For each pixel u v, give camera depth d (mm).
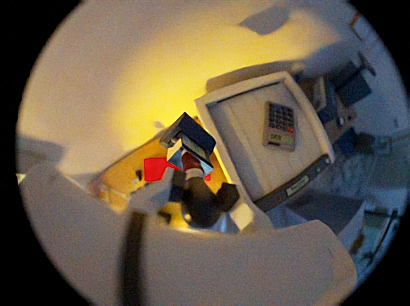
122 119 282
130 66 154
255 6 98
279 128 284
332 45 186
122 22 58
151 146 499
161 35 126
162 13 82
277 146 277
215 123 317
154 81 230
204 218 60
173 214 445
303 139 295
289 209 983
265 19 134
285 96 320
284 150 284
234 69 307
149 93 258
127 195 427
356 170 1066
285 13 105
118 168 494
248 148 301
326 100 364
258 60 290
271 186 282
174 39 148
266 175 287
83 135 206
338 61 314
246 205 66
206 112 294
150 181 443
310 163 282
